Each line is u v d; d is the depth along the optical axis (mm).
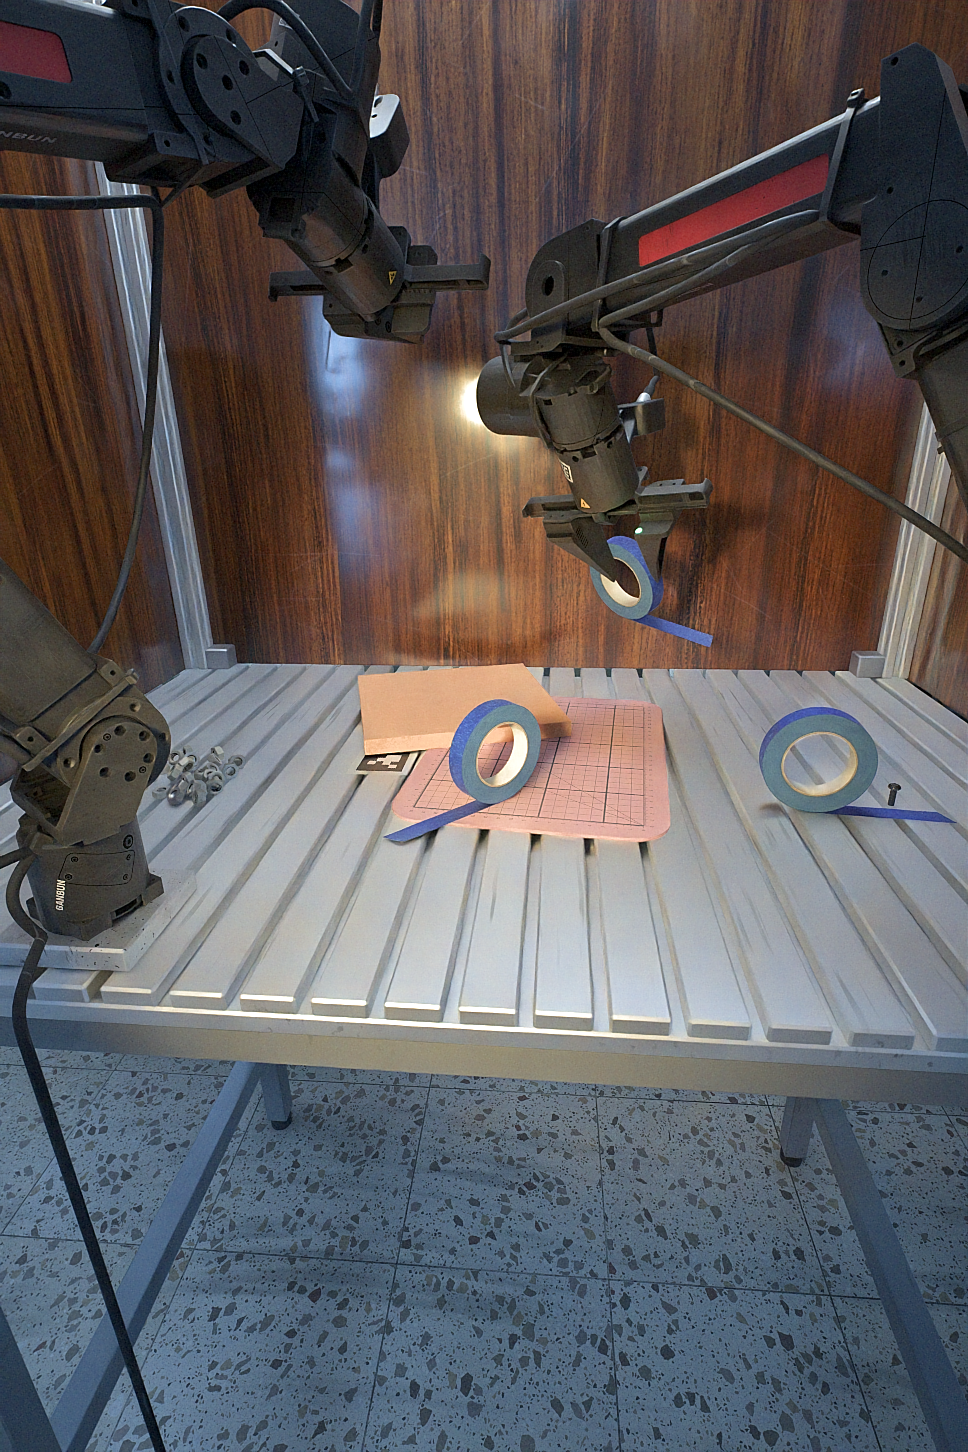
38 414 667
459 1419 858
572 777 616
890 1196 1101
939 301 336
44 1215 1094
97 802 382
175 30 336
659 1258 1023
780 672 889
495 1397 877
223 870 495
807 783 605
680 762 648
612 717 747
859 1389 879
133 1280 806
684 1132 1208
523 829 536
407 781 614
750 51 682
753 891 463
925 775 616
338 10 393
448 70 708
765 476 818
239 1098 1029
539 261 515
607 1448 832
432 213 753
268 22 707
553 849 514
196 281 797
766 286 750
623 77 698
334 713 778
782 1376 893
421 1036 381
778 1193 1108
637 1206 1093
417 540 879
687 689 835
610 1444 835
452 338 795
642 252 459
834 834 527
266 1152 1185
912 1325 754
